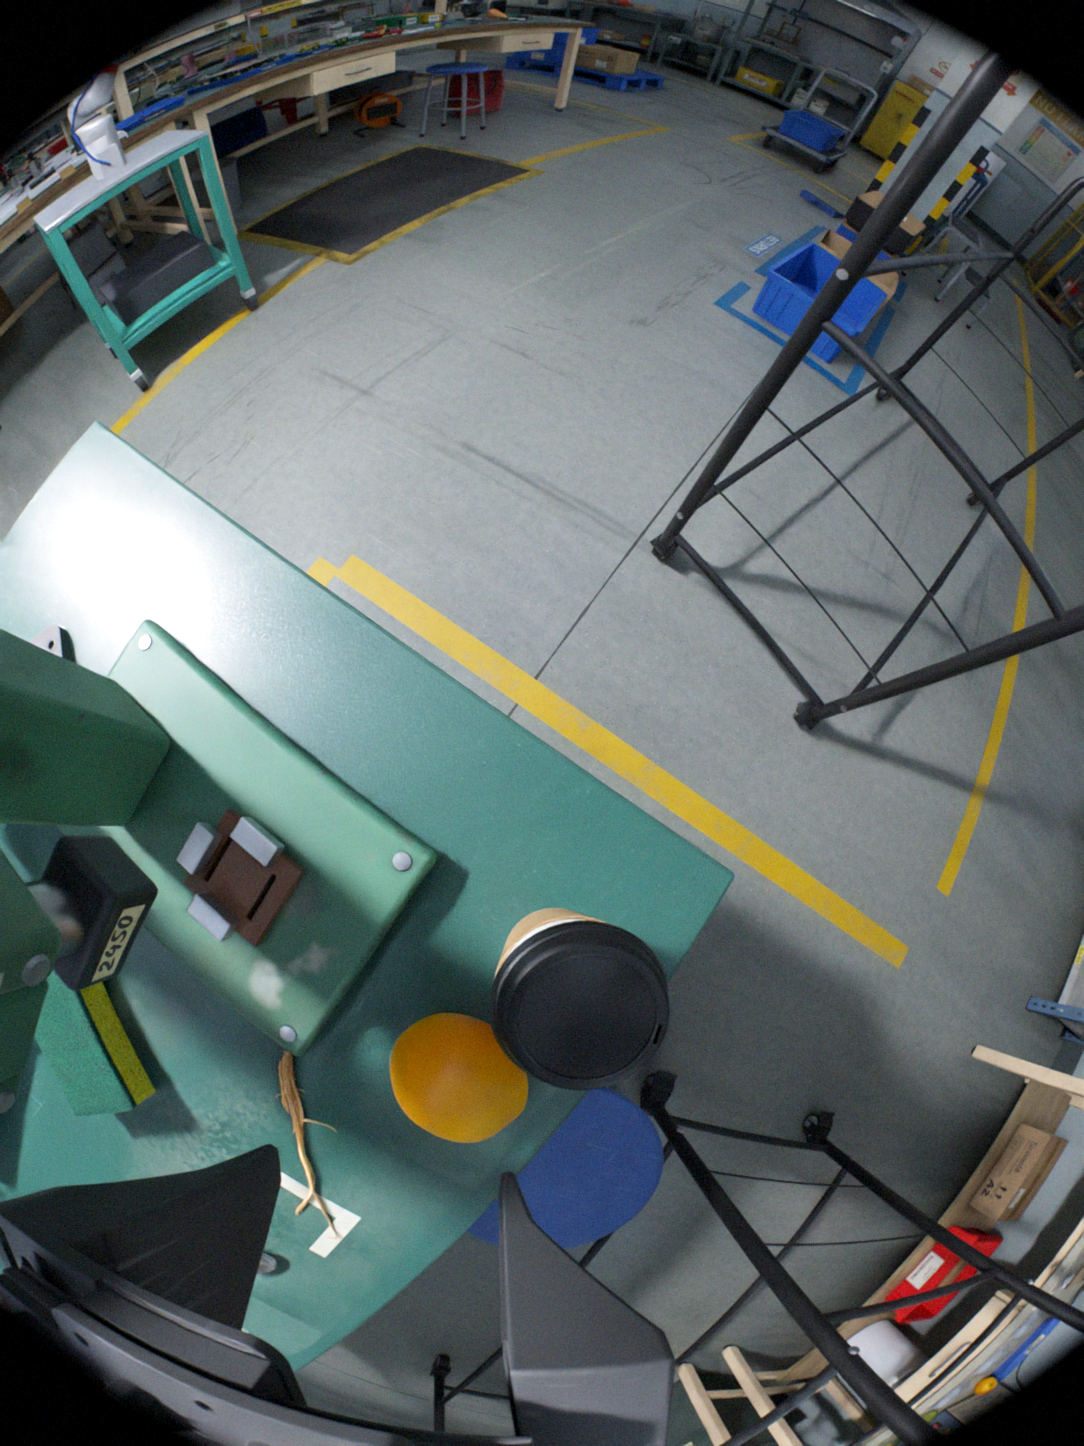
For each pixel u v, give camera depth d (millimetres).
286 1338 180
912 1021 1079
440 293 1226
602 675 1099
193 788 238
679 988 1018
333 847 246
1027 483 1525
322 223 1240
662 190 1521
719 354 1320
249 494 1052
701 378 1287
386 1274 215
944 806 1183
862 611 1229
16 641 144
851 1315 274
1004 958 1151
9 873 62
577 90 1821
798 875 1092
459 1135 191
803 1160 981
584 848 283
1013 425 1602
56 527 261
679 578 1161
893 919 1112
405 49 2009
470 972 264
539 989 169
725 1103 987
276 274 1177
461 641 1068
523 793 283
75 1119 195
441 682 286
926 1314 616
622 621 1124
